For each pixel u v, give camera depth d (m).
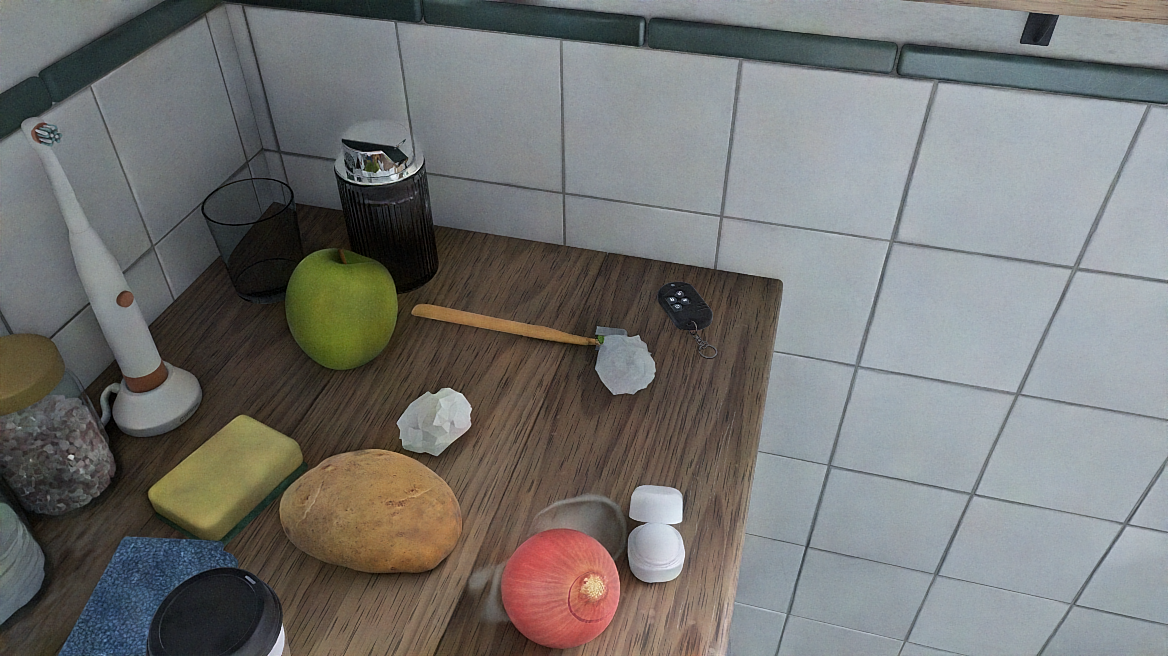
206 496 0.592
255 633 0.433
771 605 1.171
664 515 0.586
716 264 0.845
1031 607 1.036
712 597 0.570
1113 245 0.725
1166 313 0.752
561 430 0.682
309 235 0.886
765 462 0.999
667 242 0.842
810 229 0.794
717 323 0.781
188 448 0.667
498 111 0.799
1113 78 0.640
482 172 0.847
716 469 0.652
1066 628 1.044
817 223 0.785
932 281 0.792
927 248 0.774
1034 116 0.676
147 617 0.526
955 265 0.776
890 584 1.078
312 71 0.825
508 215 0.872
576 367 0.737
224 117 0.834
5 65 0.605
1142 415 0.827
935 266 0.782
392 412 0.696
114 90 0.695
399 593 0.571
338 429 0.682
